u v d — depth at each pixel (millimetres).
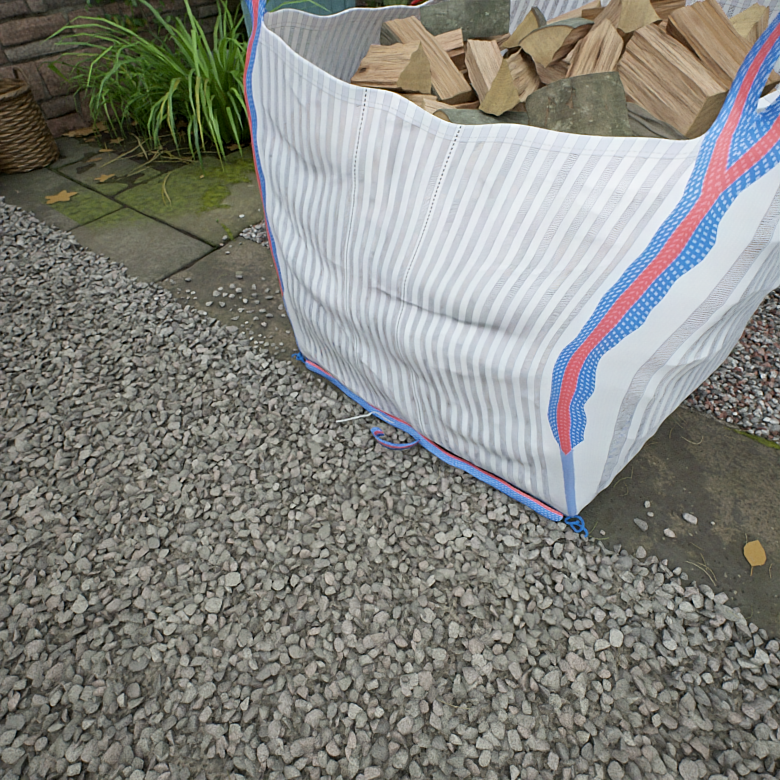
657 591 936
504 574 965
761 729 770
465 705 806
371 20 981
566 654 866
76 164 2512
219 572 974
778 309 1526
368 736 785
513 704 815
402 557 994
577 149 528
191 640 891
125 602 940
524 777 743
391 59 855
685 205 500
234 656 865
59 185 2330
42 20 2520
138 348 1474
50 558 1007
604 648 867
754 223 502
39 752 786
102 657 882
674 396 778
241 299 1633
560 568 975
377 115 630
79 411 1305
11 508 1099
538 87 908
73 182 2356
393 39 901
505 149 569
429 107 808
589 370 698
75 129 2869
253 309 1592
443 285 730
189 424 1263
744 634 871
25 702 830
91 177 2385
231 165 2451
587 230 568
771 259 558
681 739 772
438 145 613
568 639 883
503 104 749
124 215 2095
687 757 760
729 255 528
